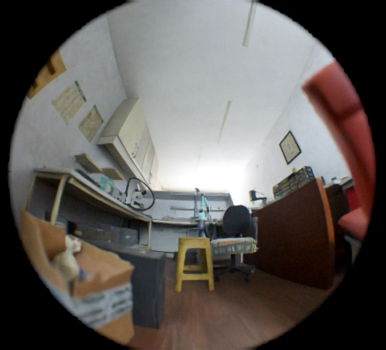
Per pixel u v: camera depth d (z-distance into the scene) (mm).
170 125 2556
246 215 1549
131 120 1644
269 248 1041
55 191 688
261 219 1320
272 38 807
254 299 503
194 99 1989
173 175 4676
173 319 361
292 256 679
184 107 2149
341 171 799
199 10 631
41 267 98
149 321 275
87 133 1097
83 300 112
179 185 5536
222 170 4258
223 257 1917
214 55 1254
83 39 447
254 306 419
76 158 969
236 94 1829
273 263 900
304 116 1377
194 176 4513
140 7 498
